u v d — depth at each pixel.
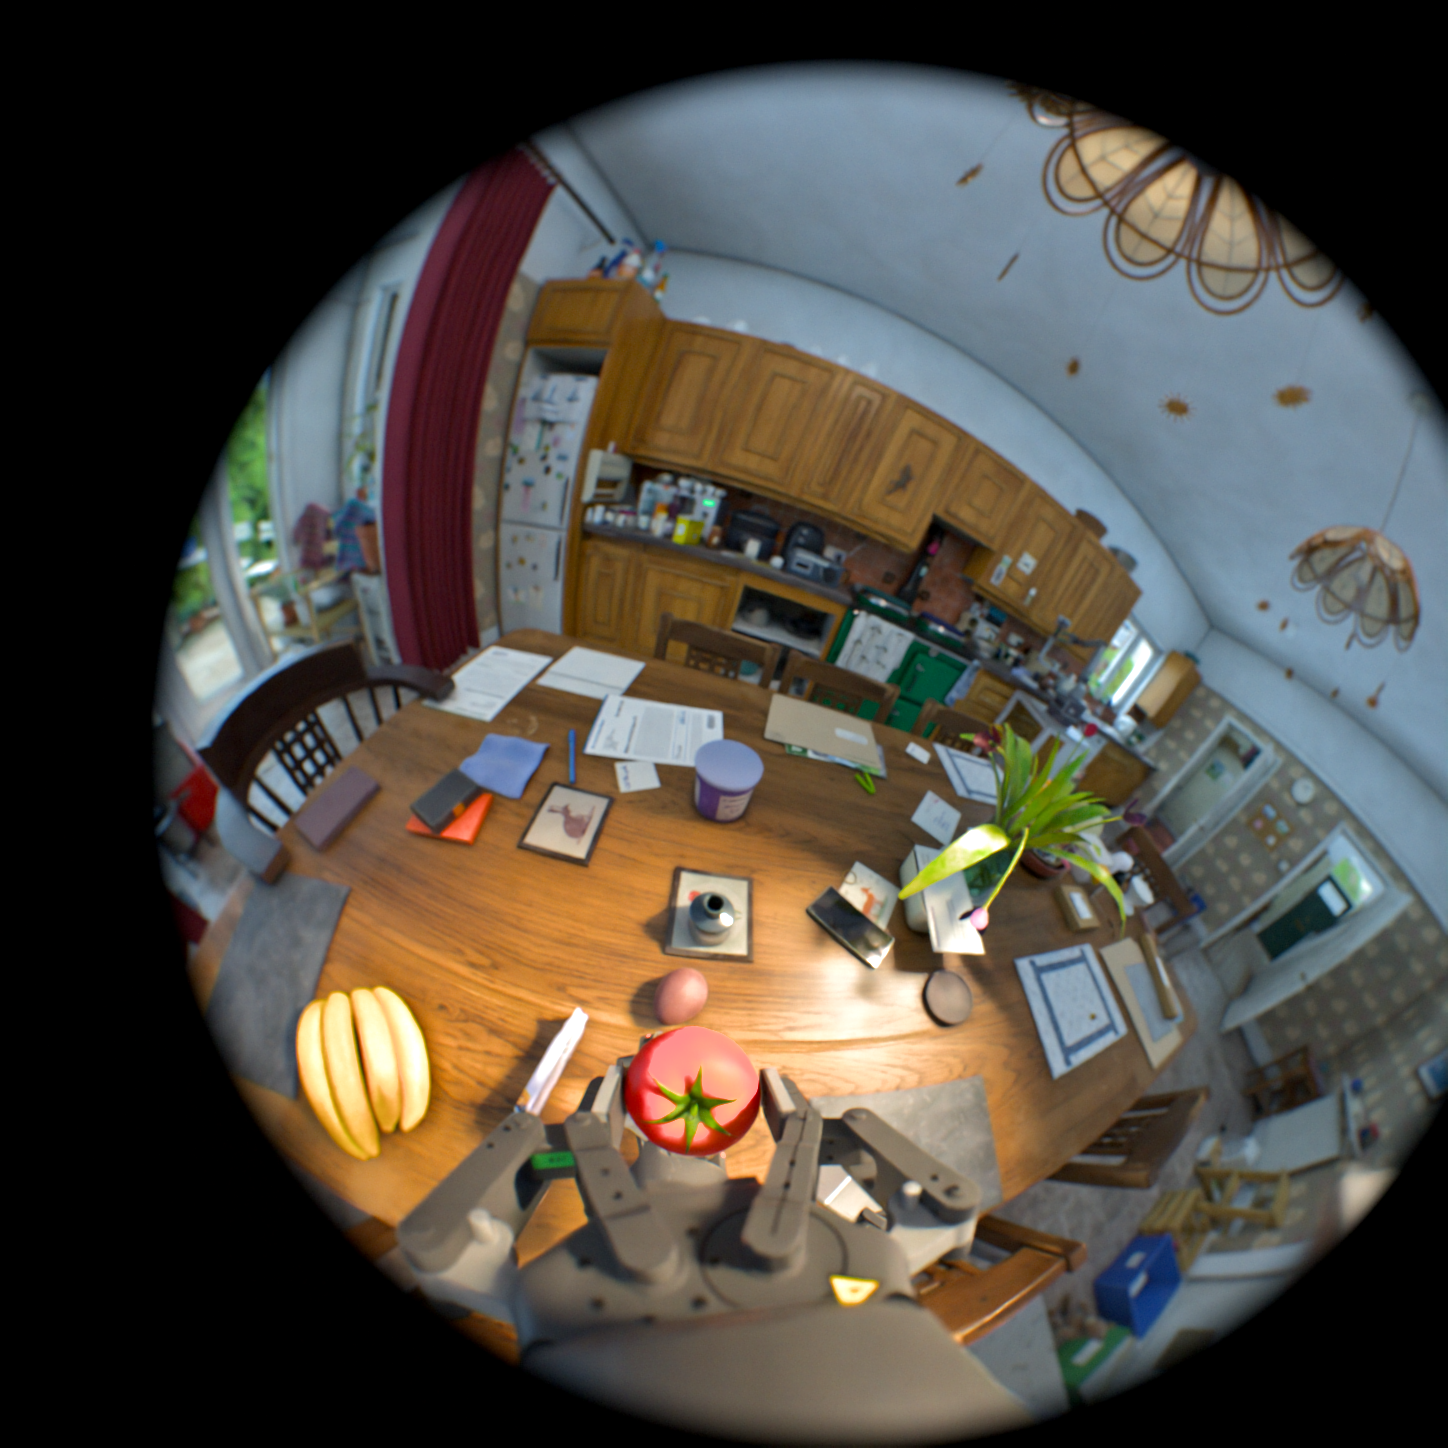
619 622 1.748
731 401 1.253
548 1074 0.171
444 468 0.547
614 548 1.471
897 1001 0.444
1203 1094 0.269
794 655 1.004
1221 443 0.702
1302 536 0.669
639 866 0.447
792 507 1.980
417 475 0.433
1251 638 2.079
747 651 0.975
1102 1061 0.423
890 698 1.135
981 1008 0.475
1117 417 1.122
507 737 0.465
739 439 1.413
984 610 2.579
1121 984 0.602
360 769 0.238
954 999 0.466
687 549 1.548
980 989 0.506
